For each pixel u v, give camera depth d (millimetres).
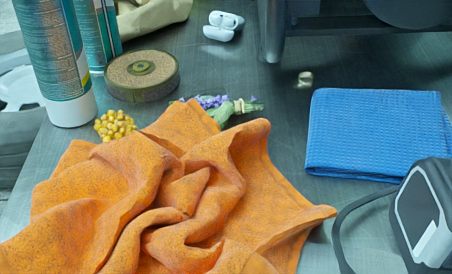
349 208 487
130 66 689
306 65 718
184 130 577
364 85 675
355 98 633
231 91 677
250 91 675
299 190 533
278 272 441
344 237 484
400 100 624
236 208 511
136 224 440
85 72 602
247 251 409
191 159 505
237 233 481
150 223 445
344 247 470
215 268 398
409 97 625
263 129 532
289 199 517
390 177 538
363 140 572
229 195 489
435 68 699
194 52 758
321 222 490
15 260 414
